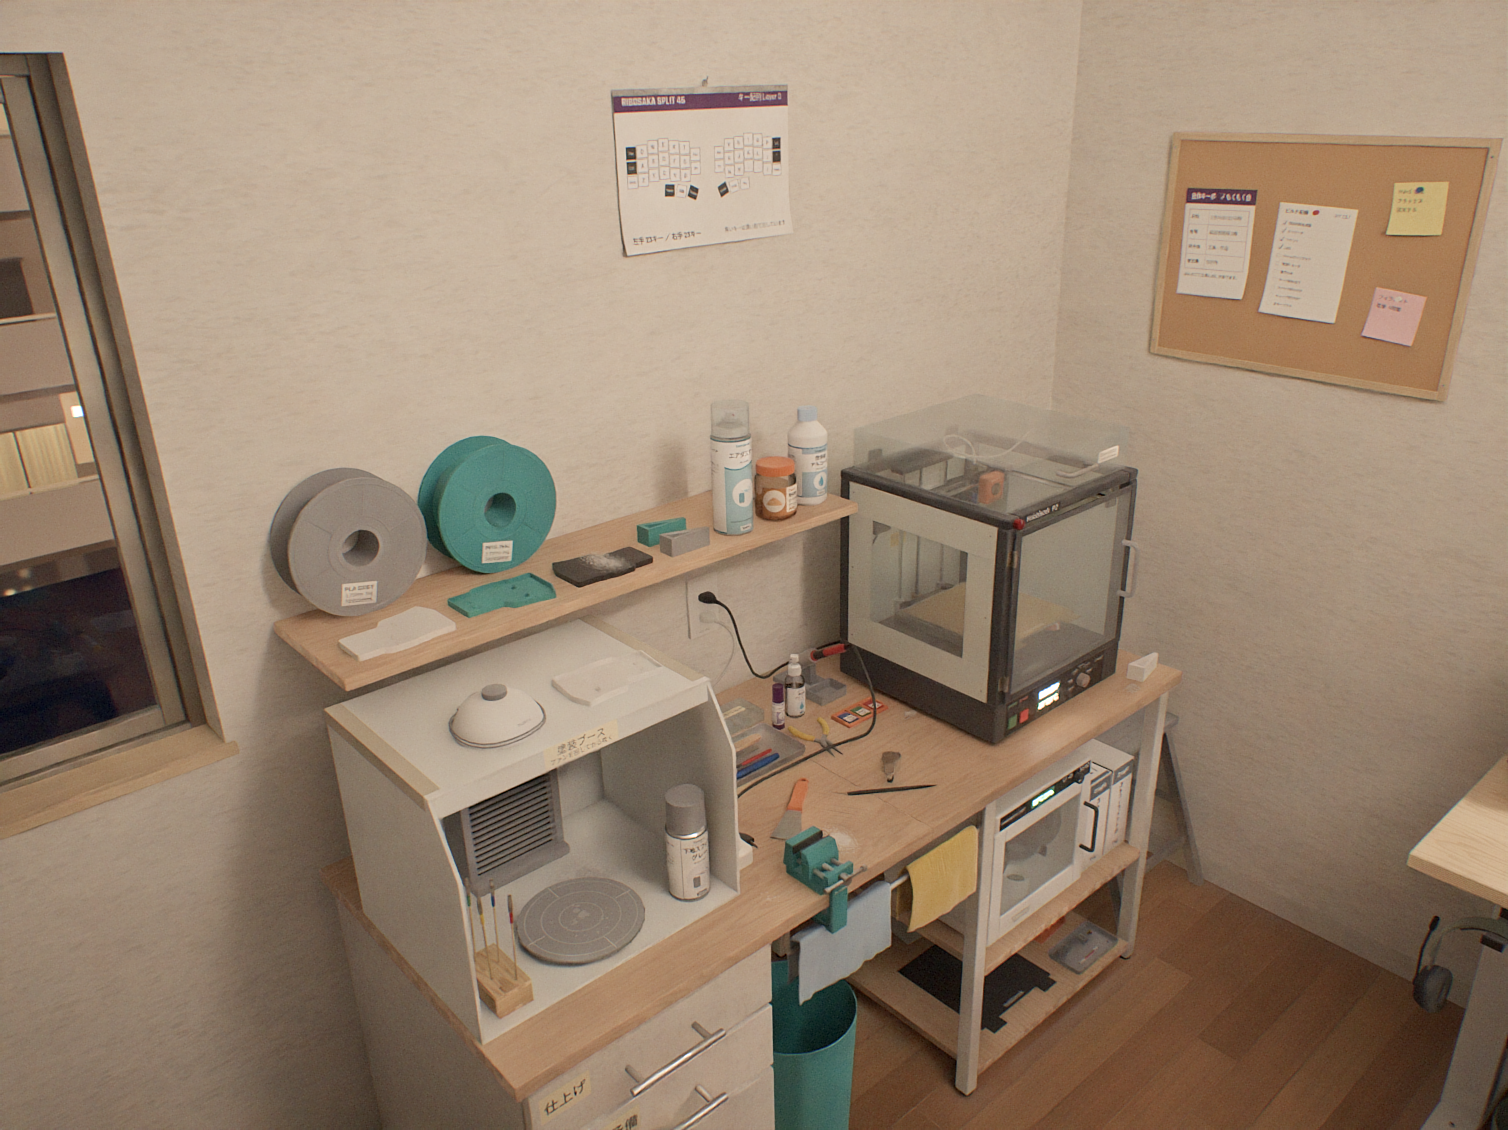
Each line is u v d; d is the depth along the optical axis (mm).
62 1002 1593
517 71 1653
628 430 1963
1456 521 2175
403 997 1674
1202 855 2815
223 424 1520
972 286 2461
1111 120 2464
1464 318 2068
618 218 1833
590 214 1797
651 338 1941
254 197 1468
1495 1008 2034
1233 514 2507
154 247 1408
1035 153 2476
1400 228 2092
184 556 1534
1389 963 2525
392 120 1555
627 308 1892
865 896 1781
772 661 2372
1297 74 2165
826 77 2034
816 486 2015
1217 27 2249
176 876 1651
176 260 1428
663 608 2130
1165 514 2630
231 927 1731
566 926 1603
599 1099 1492
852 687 2256
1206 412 2488
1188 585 2637
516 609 1660
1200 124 2326
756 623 2308
